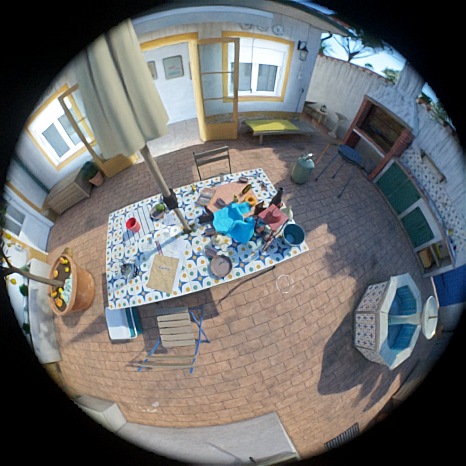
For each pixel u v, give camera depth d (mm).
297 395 949
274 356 1222
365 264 1697
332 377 1017
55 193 1507
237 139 2856
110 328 960
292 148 2803
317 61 2312
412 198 1621
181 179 2272
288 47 1277
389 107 1256
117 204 2040
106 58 88
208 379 1074
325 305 1473
